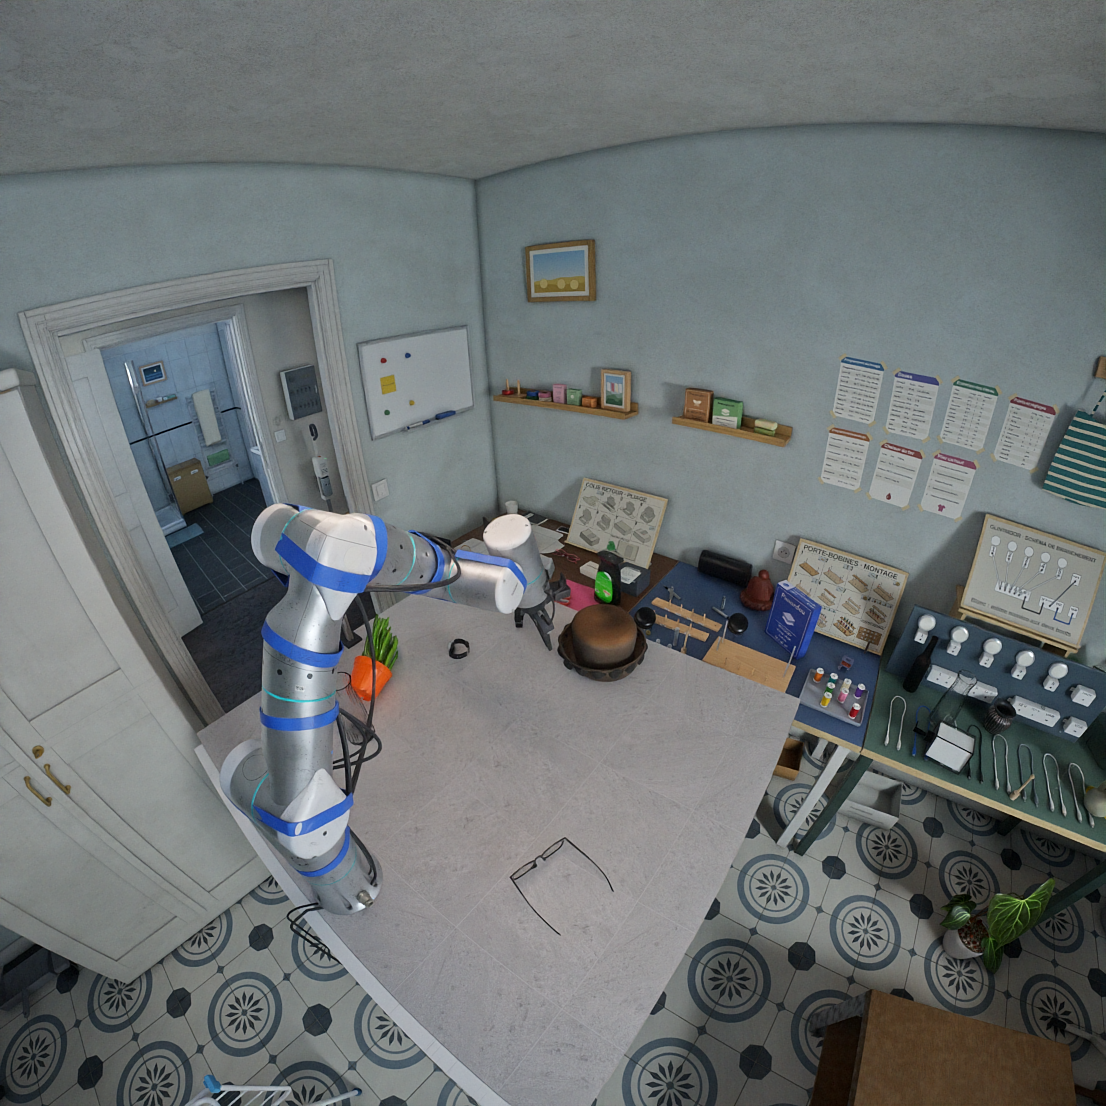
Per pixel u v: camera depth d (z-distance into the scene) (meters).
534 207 1.744
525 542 0.914
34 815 0.804
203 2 0.408
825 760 1.948
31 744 0.786
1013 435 1.059
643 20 0.615
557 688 1.305
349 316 1.666
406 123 1.087
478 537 2.366
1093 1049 0.694
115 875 1.010
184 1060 0.901
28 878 0.789
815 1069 0.913
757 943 1.303
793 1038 1.007
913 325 1.132
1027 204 0.768
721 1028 1.075
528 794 1.016
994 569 1.163
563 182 1.609
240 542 4.132
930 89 0.664
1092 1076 0.638
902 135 0.881
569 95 0.980
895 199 0.987
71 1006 0.937
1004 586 1.142
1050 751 1.012
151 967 1.133
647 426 1.938
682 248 1.483
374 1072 0.979
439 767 1.082
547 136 1.311
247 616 3.097
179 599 2.816
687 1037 1.065
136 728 1.030
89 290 0.928
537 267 1.869
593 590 1.937
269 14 0.482
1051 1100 0.485
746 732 1.126
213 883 1.320
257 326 2.764
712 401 1.669
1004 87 0.562
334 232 1.470
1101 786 0.801
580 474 2.284
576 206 1.635
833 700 1.339
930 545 1.377
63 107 0.518
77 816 0.893
